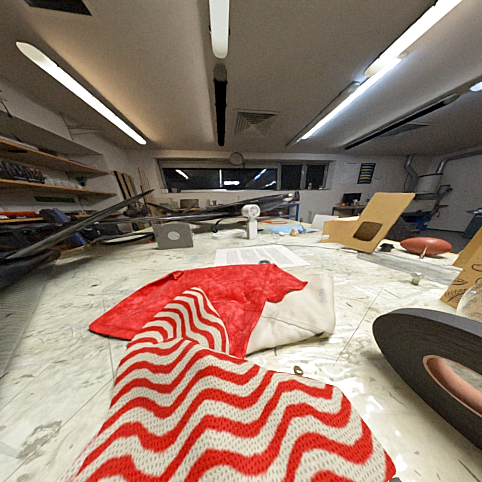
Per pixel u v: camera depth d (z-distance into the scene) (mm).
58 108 1300
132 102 1260
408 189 3125
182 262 342
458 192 2923
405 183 3337
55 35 765
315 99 1306
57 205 1583
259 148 2381
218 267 255
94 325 156
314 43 848
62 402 98
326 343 132
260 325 143
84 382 109
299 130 1846
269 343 126
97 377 111
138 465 70
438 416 85
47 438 82
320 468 68
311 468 68
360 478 66
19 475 71
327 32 796
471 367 71
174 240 447
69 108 1305
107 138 1869
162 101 1262
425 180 3016
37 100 1167
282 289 193
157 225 421
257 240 530
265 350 127
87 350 133
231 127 1717
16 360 127
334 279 241
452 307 170
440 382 83
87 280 270
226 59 922
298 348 128
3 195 1198
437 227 3264
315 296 189
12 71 948
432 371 87
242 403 84
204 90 1160
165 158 2401
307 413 83
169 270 300
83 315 179
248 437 76
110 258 390
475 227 2388
